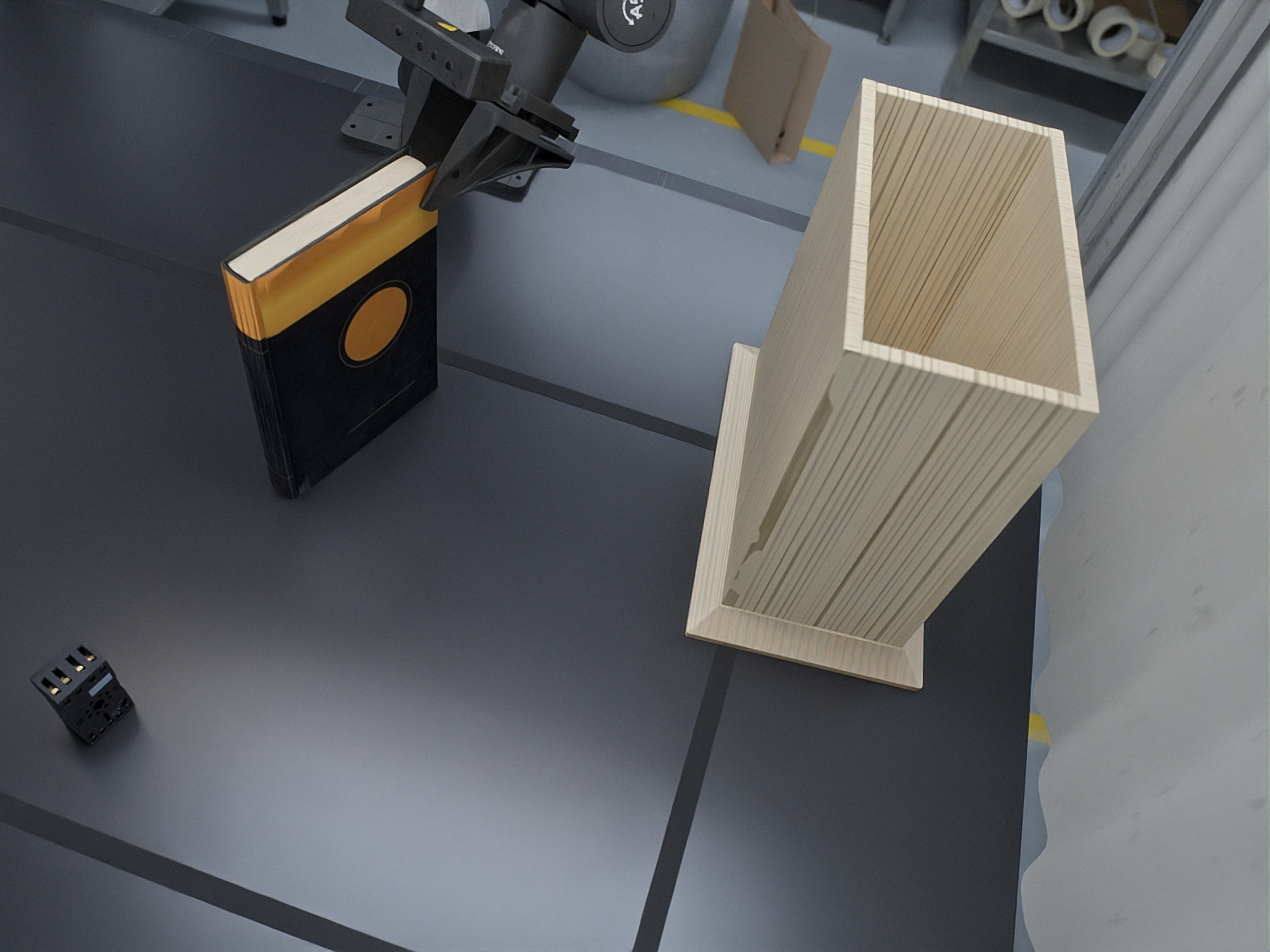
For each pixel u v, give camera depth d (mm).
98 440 799
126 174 967
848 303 561
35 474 774
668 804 703
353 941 625
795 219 1075
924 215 756
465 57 596
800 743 742
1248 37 747
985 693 787
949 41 2997
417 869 655
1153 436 729
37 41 1061
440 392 874
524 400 882
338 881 644
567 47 689
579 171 1063
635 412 892
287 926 624
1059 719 762
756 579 739
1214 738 568
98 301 876
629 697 743
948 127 695
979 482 606
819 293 662
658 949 649
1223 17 742
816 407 582
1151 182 862
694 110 2610
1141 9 2730
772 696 760
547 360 911
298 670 718
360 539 784
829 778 730
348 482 811
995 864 711
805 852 698
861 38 2930
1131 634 679
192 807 656
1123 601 701
